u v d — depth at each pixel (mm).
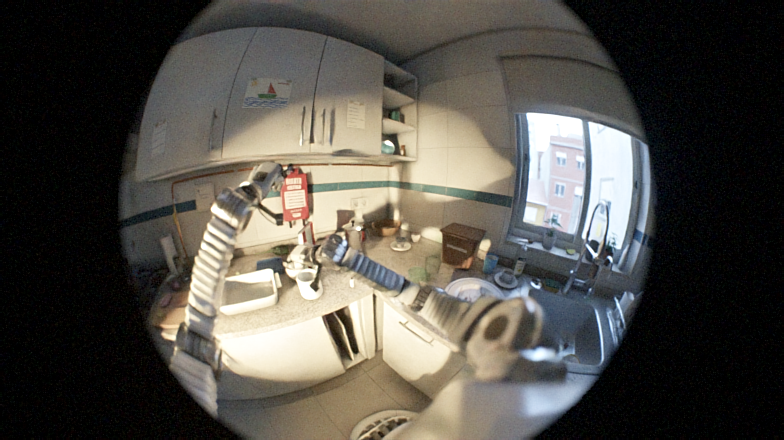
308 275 552
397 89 1095
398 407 439
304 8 276
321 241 1007
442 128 900
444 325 207
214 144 308
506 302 121
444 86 806
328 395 482
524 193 693
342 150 704
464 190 863
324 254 315
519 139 634
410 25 536
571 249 428
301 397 396
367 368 771
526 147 633
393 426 135
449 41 633
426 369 463
